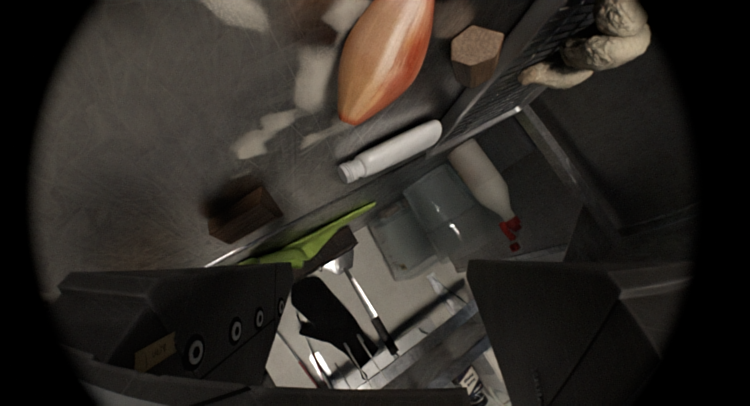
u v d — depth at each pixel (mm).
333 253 811
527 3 223
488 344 865
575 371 58
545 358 70
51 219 137
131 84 106
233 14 106
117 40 87
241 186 245
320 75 172
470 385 918
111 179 145
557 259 855
